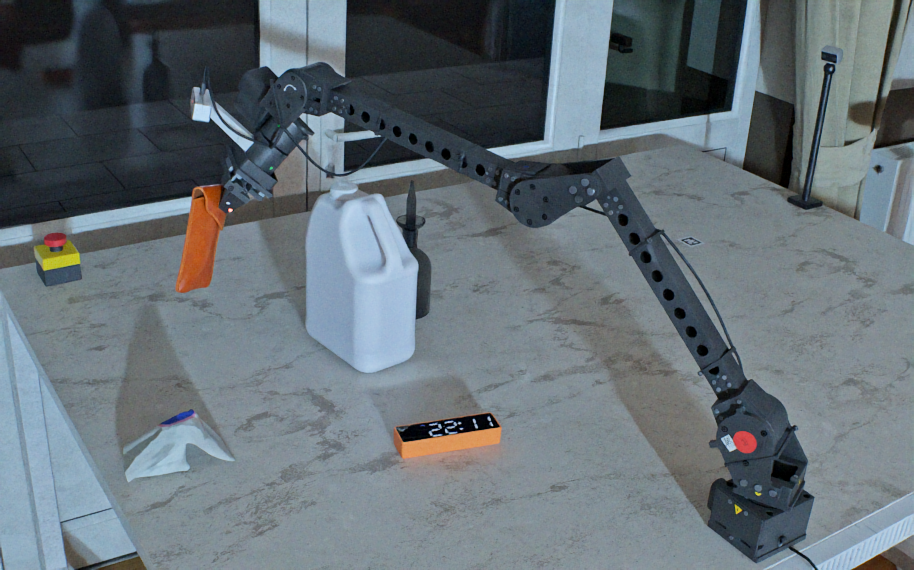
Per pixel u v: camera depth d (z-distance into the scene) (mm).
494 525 1389
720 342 1345
